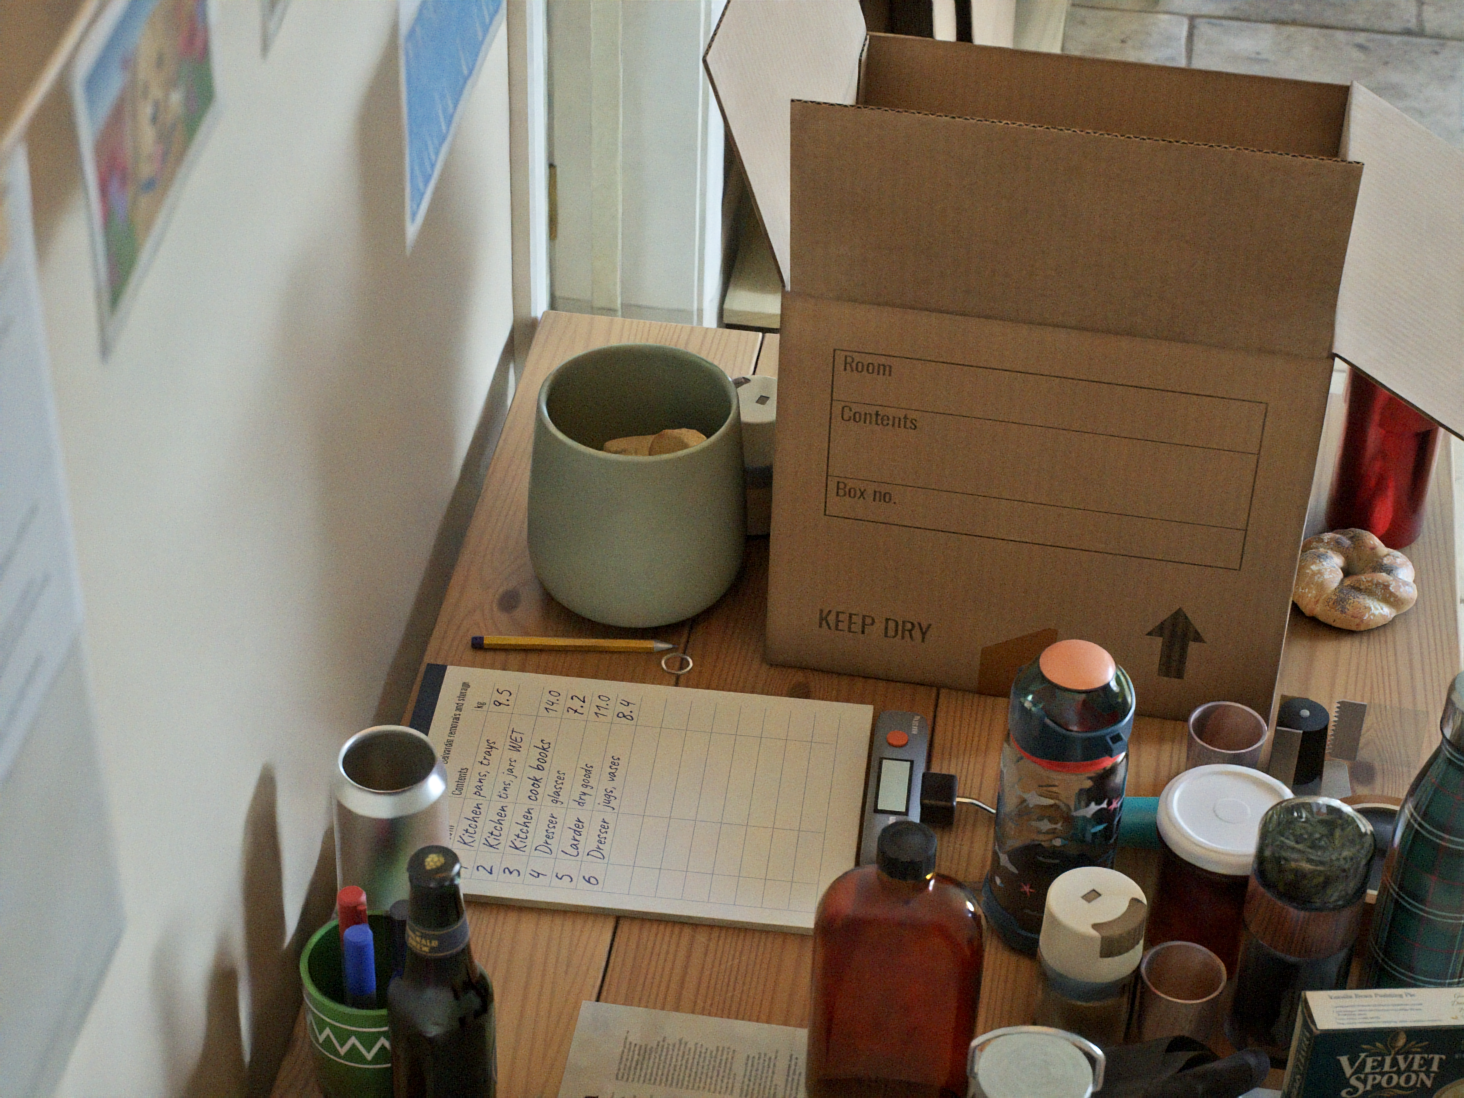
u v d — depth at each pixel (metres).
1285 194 1.818
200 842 1.708
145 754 1.582
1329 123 2.184
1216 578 2.033
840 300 1.955
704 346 2.440
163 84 0.970
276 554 1.802
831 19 2.125
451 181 2.171
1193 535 2.015
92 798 0.977
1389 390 1.924
